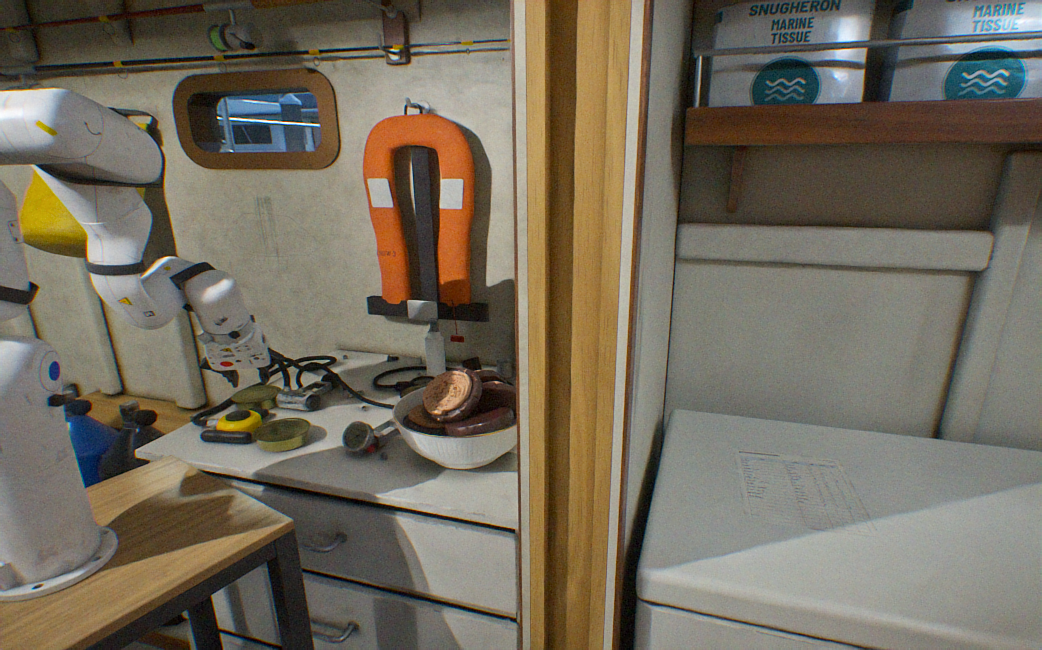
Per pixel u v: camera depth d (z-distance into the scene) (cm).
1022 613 65.3
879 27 98.6
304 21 129.3
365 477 92.4
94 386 189.5
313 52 125.0
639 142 54.7
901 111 77.2
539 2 53.5
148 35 142.5
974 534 79.0
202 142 149.8
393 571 91.9
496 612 90.3
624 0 51.4
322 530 93.8
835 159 106.6
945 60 77.9
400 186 134.7
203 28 137.4
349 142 135.1
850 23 80.3
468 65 121.4
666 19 67.6
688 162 114.4
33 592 63.0
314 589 98.9
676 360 127.6
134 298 83.8
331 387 125.3
